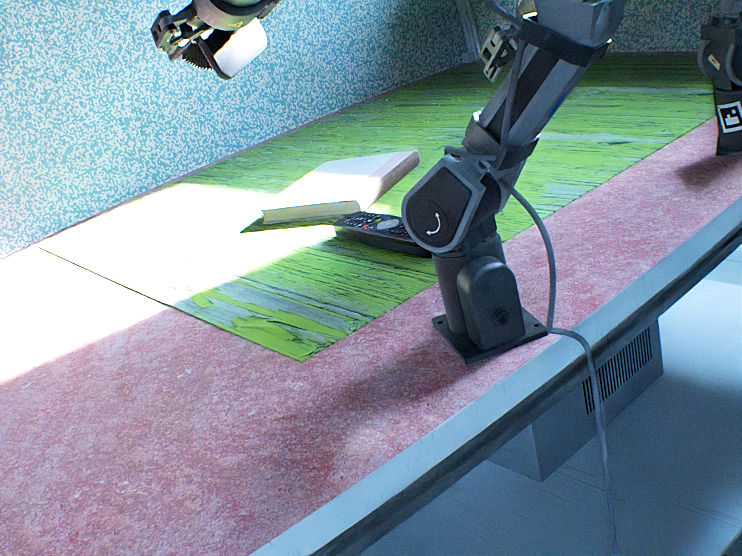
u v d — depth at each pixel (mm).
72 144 1610
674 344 1745
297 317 887
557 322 733
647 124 1243
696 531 1210
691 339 1743
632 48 1857
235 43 942
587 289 777
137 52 1664
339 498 580
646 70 1622
